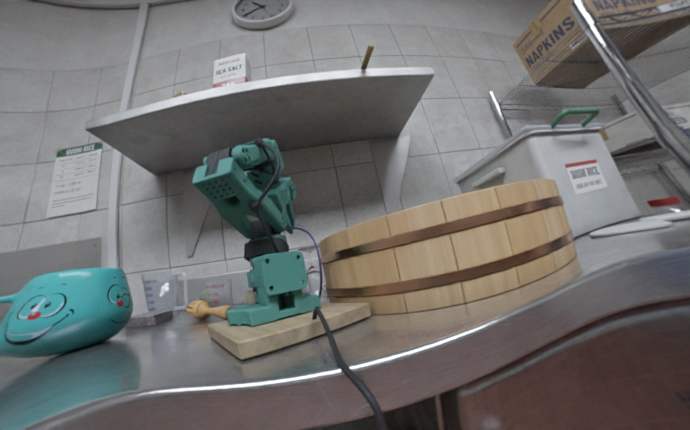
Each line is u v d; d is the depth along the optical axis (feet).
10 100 2.741
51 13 3.162
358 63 3.340
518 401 0.594
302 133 2.581
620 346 0.663
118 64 3.043
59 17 3.160
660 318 0.704
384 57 3.417
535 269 0.723
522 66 3.782
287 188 1.438
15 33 3.007
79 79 2.921
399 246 0.857
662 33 2.298
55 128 2.699
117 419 0.388
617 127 1.937
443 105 3.293
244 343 0.592
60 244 2.330
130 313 1.040
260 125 2.276
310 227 2.711
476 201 0.785
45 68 2.913
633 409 0.619
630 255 0.626
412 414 1.069
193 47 3.209
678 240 0.707
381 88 2.091
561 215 0.845
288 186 1.455
